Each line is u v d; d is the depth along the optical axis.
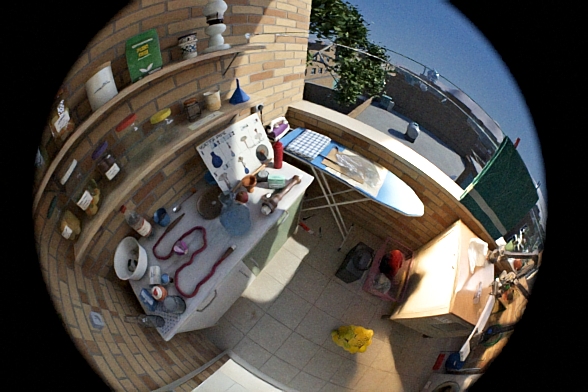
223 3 0.219
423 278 0.968
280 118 1.122
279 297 1.313
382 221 1.496
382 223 1.510
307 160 1.044
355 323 1.164
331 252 1.580
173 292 0.546
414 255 1.334
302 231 1.701
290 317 1.210
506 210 0.243
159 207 0.736
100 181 0.350
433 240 1.110
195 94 0.581
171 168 0.703
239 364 0.896
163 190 0.717
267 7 0.430
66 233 0.148
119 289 0.522
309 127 1.311
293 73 1.029
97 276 0.379
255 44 0.615
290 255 1.549
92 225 0.272
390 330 1.077
